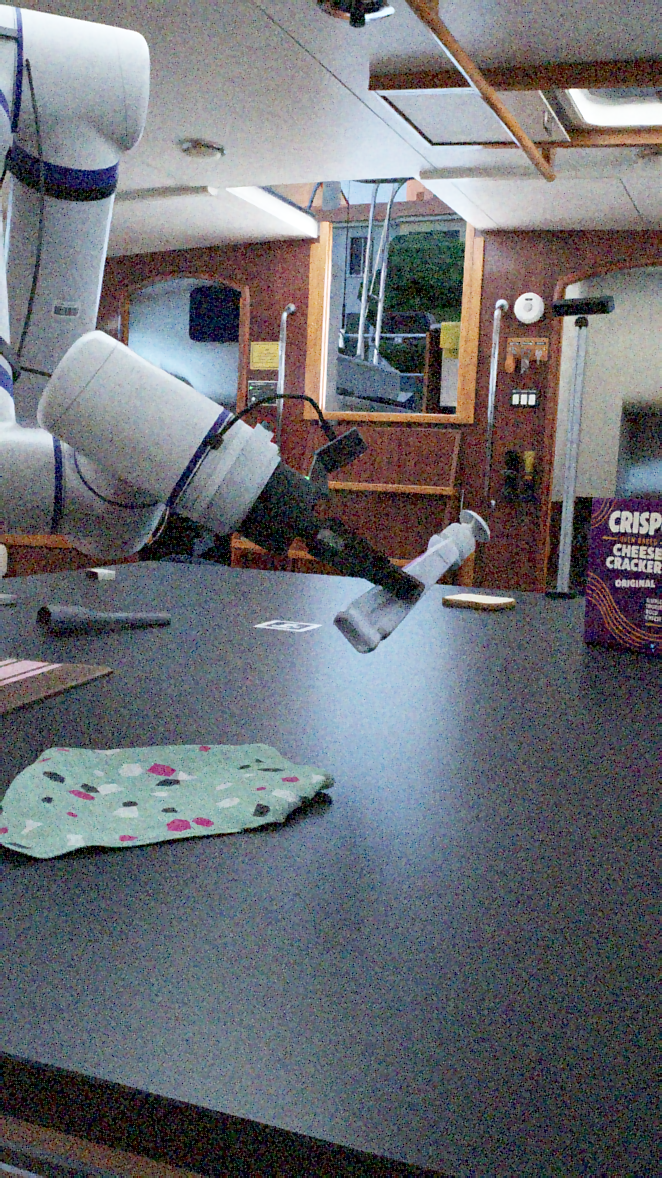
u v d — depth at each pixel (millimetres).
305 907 580
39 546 3164
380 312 8362
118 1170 423
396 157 3077
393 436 4133
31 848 643
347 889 608
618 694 1203
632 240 3755
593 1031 464
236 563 4457
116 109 1261
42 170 1165
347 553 906
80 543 1070
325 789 796
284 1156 385
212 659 1303
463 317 3998
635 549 1487
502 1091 415
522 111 2505
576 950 543
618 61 2233
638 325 4536
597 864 666
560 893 617
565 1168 370
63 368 887
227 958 516
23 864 623
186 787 774
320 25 2176
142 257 4514
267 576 2314
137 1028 449
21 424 1550
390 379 7724
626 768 893
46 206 1330
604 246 3793
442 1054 440
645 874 653
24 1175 440
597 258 3806
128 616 1505
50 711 999
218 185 3478
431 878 630
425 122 2661
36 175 1308
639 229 3736
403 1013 472
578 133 2701
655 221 3598
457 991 494
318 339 4229
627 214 3536
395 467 4141
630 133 2653
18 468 964
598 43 2149
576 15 2027
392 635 1561
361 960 521
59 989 479
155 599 1843
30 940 526
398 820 733
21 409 1540
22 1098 424
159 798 745
